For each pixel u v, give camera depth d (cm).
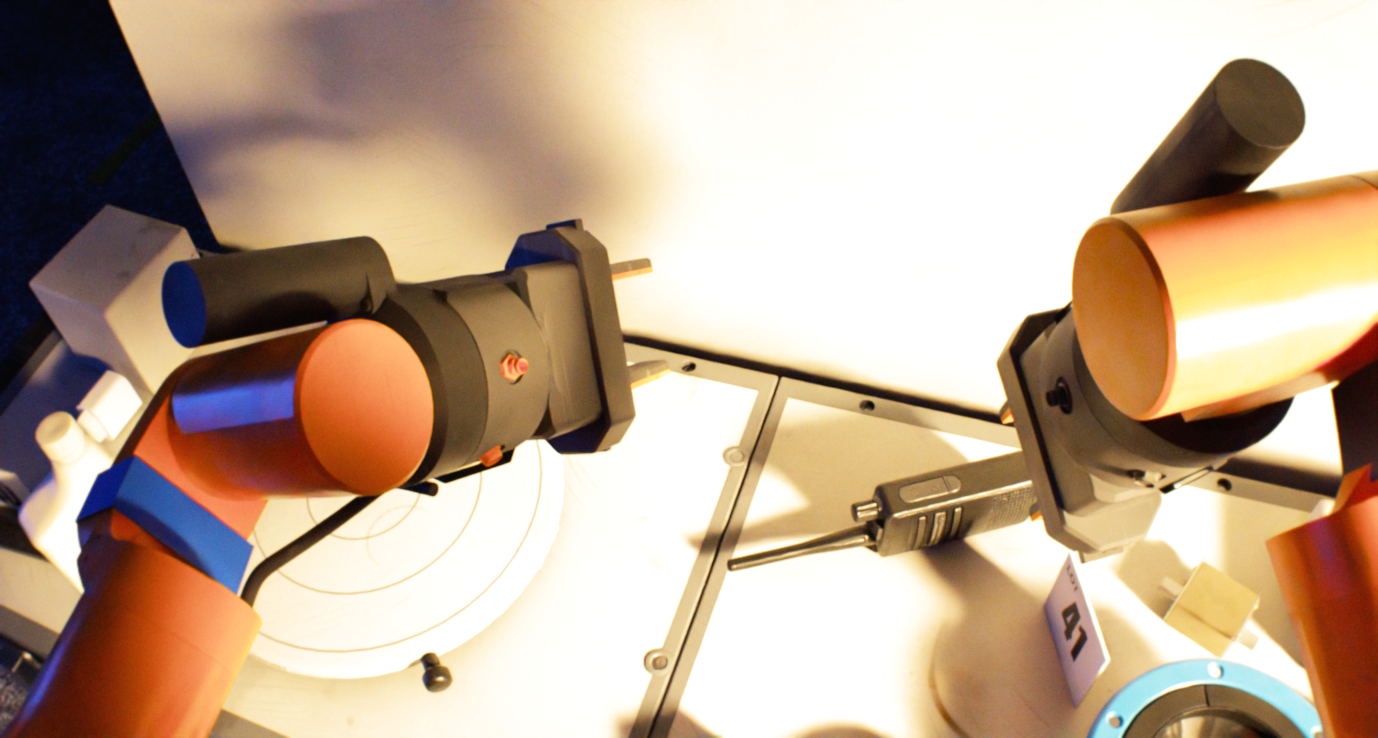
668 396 86.6
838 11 65.1
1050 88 64.1
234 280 39.0
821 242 80.6
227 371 39.3
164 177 217.9
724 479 81.1
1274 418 36.5
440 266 98.1
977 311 80.6
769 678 70.4
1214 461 37.9
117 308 82.2
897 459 81.4
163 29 85.5
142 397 89.4
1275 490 77.2
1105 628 71.0
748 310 89.0
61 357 93.2
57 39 264.6
